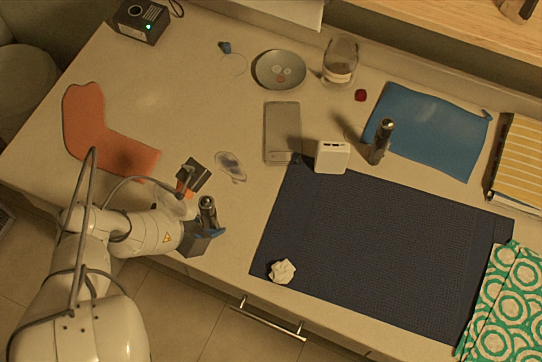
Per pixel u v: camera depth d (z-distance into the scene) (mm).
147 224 828
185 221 930
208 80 1205
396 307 979
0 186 2075
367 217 1058
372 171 1107
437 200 1076
